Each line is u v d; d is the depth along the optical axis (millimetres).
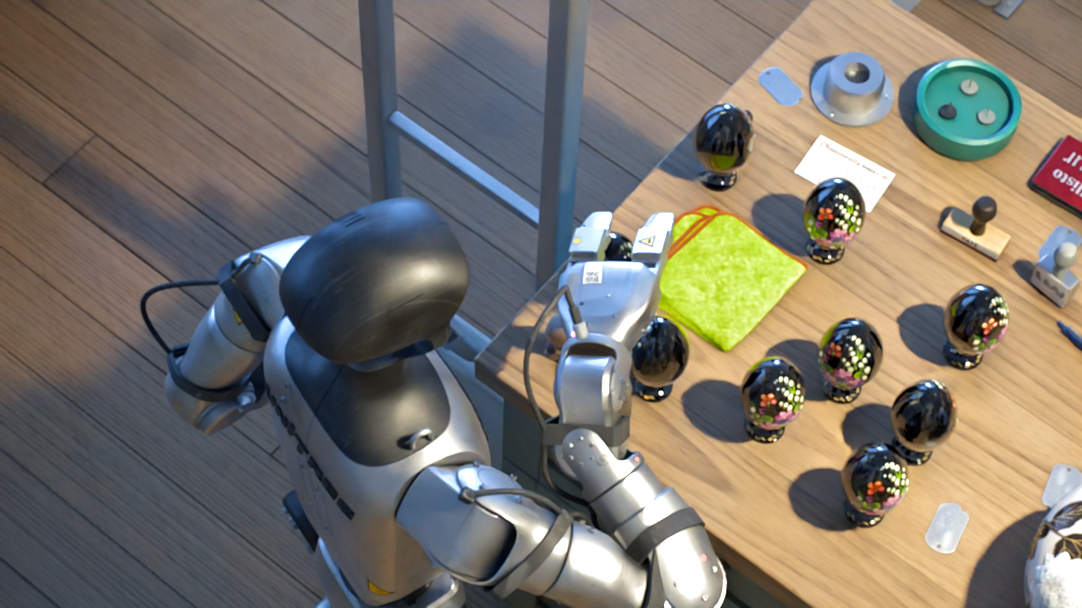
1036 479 2046
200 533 3000
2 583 2955
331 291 1668
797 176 2208
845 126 2241
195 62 3397
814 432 2064
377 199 2648
